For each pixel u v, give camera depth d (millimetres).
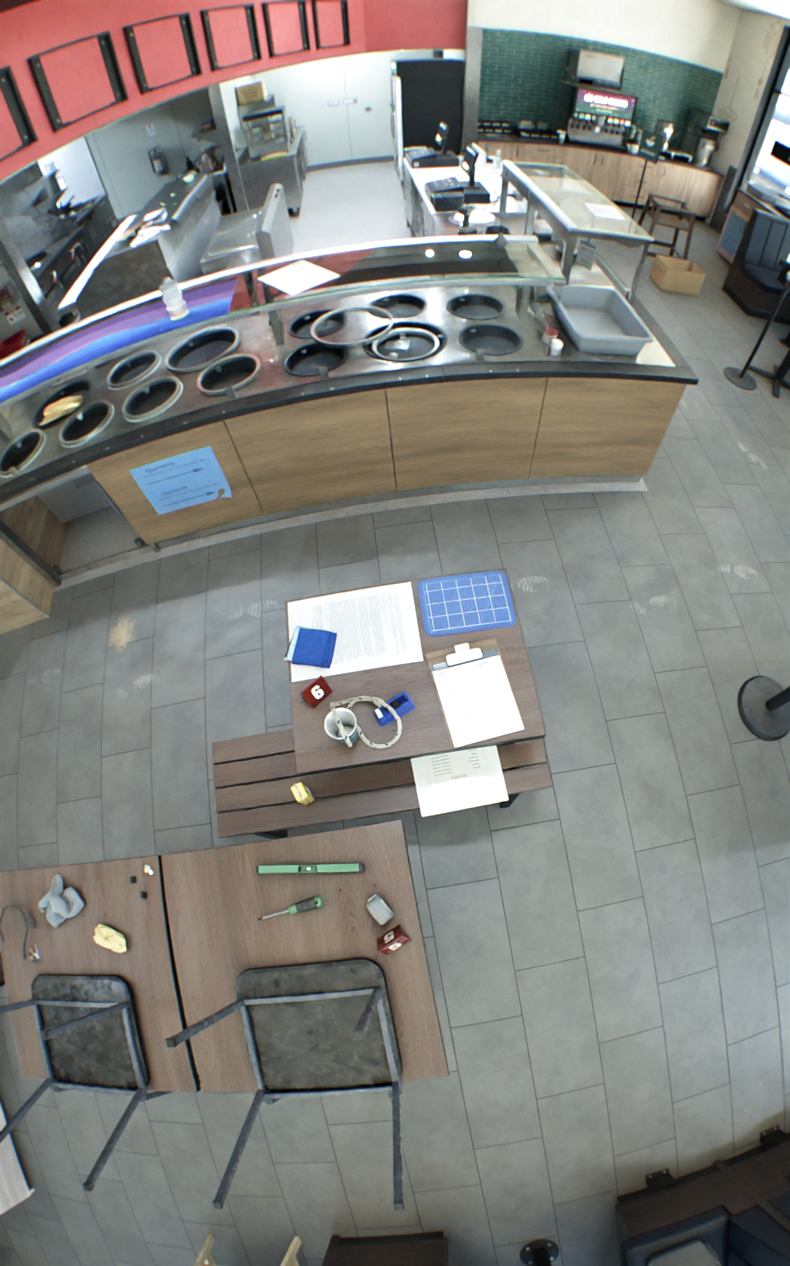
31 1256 1510
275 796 1830
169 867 1458
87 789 2264
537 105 2997
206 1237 1712
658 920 2175
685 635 2514
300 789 1733
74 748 2314
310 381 1832
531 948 2144
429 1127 1935
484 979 2109
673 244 3561
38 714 2355
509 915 2177
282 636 2469
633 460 2520
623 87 2590
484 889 2202
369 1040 1327
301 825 1808
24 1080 1861
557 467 2541
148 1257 1635
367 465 2337
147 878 1446
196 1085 1297
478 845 2247
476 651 1669
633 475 2700
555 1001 2087
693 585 2591
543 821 2277
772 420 3010
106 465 1864
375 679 1654
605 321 2000
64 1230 1616
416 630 1698
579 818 2282
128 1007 1315
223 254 2532
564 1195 1845
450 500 2684
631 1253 1391
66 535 2649
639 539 2652
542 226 2217
